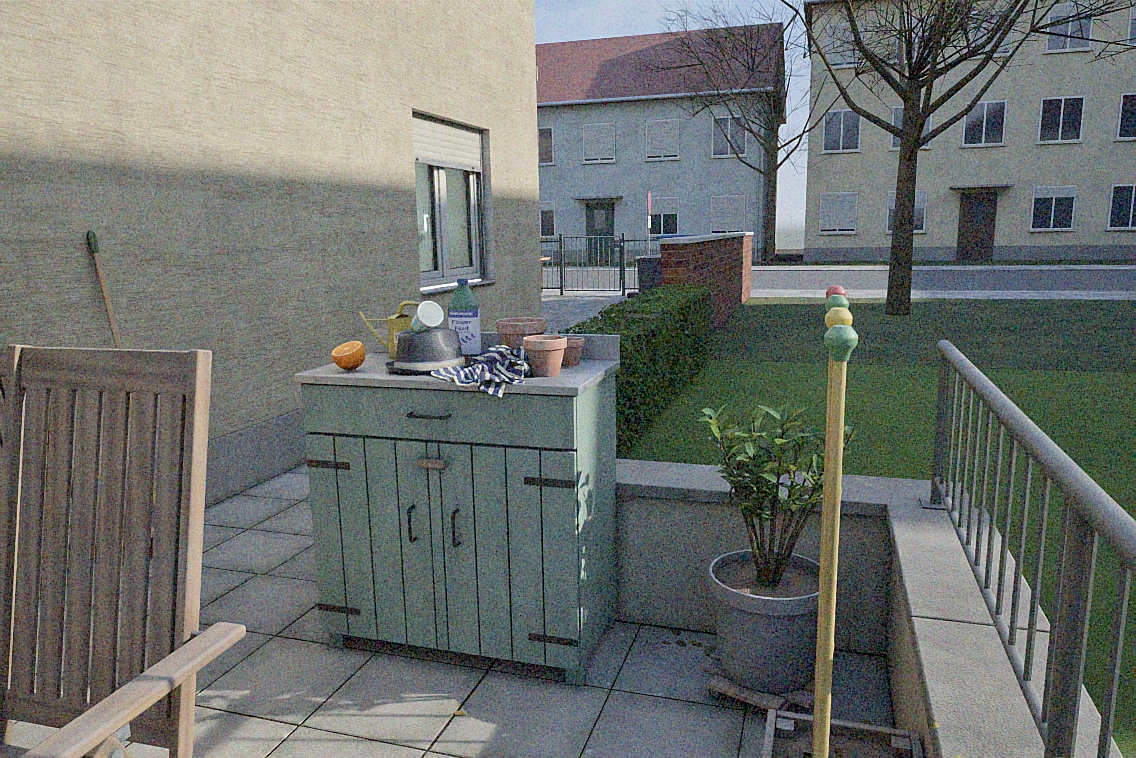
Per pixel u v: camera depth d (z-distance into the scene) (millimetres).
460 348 2446
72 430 1406
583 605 2302
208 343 3902
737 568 2331
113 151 3342
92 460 1386
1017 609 1373
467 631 2377
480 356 2359
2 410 2871
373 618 2471
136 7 3423
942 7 9517
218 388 3979
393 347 2614
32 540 1415
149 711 1340
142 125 3477
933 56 9872
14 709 1414
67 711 1384
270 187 4290
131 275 3453
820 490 2094
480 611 2350
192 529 1323
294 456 4558
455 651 2403
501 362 2251
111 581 1368
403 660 2495
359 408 2346
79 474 1392
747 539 2533
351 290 5062
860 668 2405
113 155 3343
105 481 1377
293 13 4414
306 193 4587
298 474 4445
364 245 5184
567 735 2112
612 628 2672
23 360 1431
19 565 1421
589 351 2552
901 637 2064
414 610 2420
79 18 3168
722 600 2151
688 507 2573
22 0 2943
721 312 10914
